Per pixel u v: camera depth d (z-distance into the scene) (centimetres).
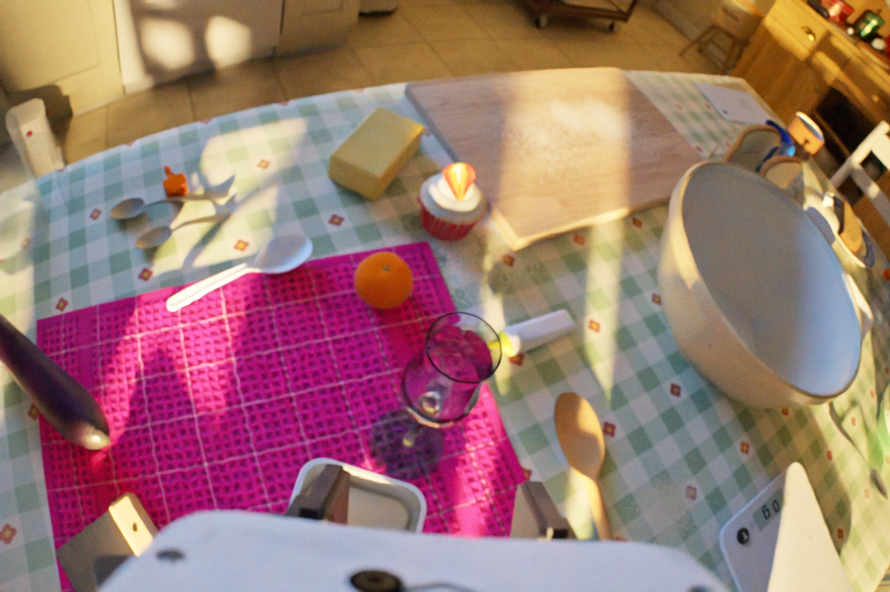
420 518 33.3
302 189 54.7
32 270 41.7
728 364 43.0
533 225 57.3
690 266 42.9
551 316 52.0
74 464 34.4
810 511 47.1
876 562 47.3
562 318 52.2
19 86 117.9
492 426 46.1
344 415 43.5
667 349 55.6
